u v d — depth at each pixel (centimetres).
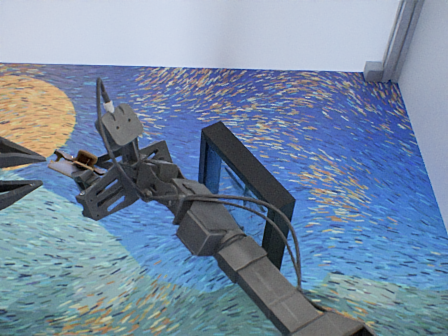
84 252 129.7
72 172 100.5
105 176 90.7
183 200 82.1
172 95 161.4
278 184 108.3
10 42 161.4
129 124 88.0
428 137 149.2
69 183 141.1
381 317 124.3
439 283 130.1
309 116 159.5
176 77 165.9
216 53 166.0
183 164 146.7
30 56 164.6
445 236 137.9
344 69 171.2
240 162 111.0
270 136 154.2
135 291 124.7
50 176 142.0
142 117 155.7
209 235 77.9
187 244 80.0
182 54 165.9
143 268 128.1
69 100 158.0
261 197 107.0
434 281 130.3
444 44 141.2
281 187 107.9
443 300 127.6
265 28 161.2
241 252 79.0
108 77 164.3
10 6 154.2
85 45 162.8
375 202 142.9
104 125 86.1
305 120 158.5
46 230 132.6
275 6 156.9
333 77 169.7
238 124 156.2
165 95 161.3
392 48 162.0
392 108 163.3
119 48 163.9
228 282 127.2
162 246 131.8
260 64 169.0
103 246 130.9
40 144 148.0
